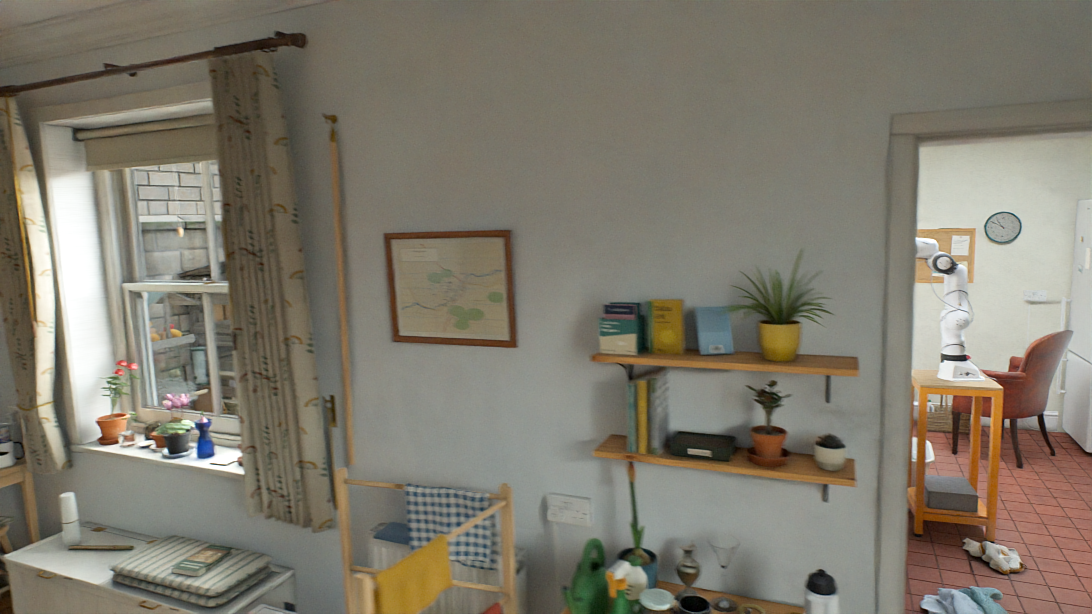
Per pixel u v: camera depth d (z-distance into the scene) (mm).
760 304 1674
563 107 2036
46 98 2994
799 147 1787
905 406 1763
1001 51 1586
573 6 1984
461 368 2299
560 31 2010
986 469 4728
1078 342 5088
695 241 1928
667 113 1914
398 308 2361
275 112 2313
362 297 2430
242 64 2287
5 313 3100
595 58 1977
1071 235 5273
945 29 1625
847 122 1734
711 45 1844
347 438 2496
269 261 2412
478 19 2111
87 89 2879
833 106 1742
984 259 5525
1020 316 5475
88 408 3227
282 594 2680
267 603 2611
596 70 1981
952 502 3766
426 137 2240
